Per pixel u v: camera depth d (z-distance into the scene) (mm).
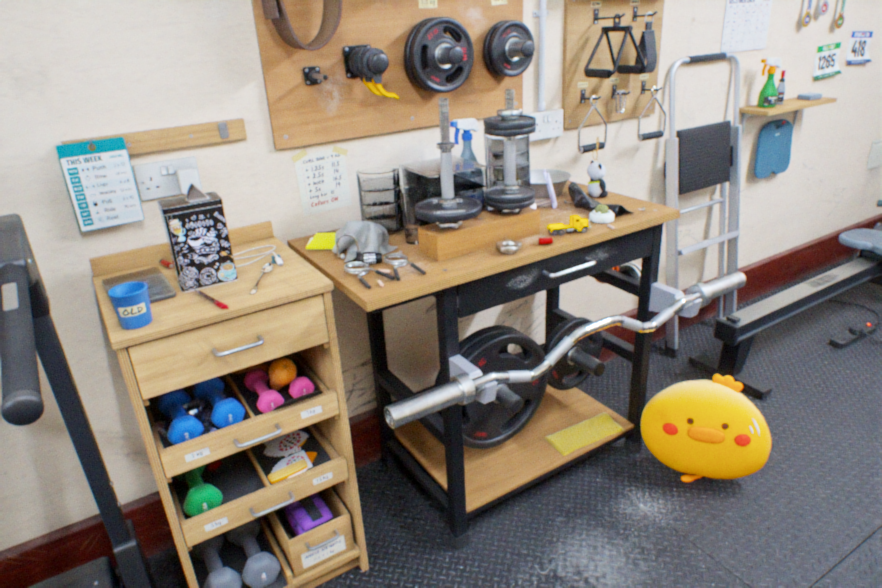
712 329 2901
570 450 1966
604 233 1642
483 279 1502
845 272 2750
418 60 1688
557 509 1913
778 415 2284
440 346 1534
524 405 1978
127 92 1429
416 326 2106
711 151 2537
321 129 1685
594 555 1745
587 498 1949
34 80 1328
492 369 1815
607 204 1748
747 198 2907
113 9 1362
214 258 1363
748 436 1856
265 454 1672
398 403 1333
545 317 2344
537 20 1962
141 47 1414
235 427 1373
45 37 1314
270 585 1605
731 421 1860
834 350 2678
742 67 2575
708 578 1656
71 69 1357
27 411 722
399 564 1750
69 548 1679
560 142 2179
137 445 1719
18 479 1579
